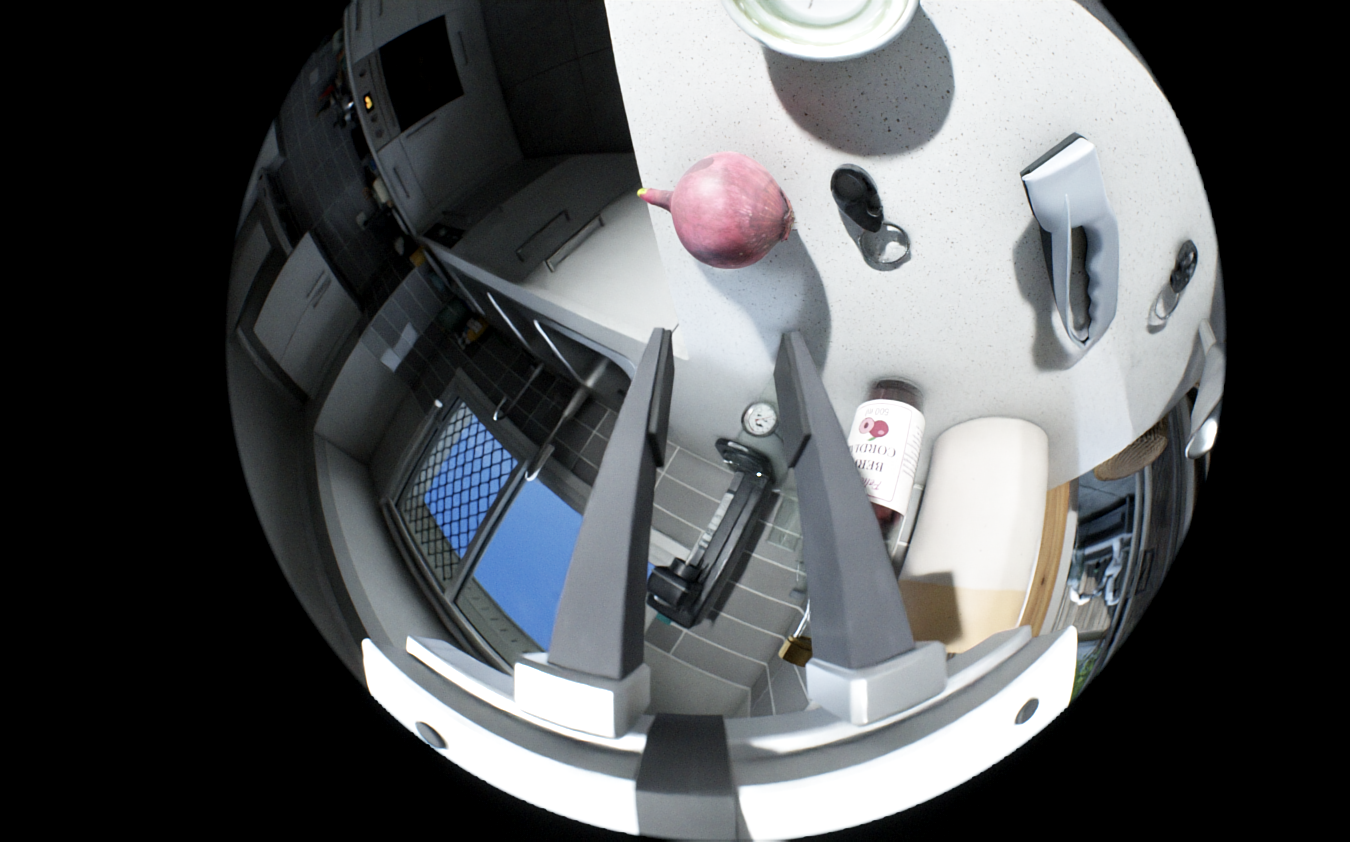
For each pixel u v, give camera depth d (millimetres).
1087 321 118
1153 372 73
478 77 938
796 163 174
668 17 121
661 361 75
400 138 715
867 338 258
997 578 133
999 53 61
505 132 1341
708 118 173
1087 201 65
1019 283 144
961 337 203
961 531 188
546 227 735
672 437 926
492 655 458
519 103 1204
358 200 815
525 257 714
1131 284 73
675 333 517
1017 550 140
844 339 273
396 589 406
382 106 504
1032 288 139
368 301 946
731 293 300
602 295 589
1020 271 139
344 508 437
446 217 1081
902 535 388
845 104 131
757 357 364
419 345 1226
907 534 388
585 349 968
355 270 954
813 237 211
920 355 239
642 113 187
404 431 1034
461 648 429
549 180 1059
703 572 565
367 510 607
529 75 1030
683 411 663
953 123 107
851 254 206
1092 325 110
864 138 141
